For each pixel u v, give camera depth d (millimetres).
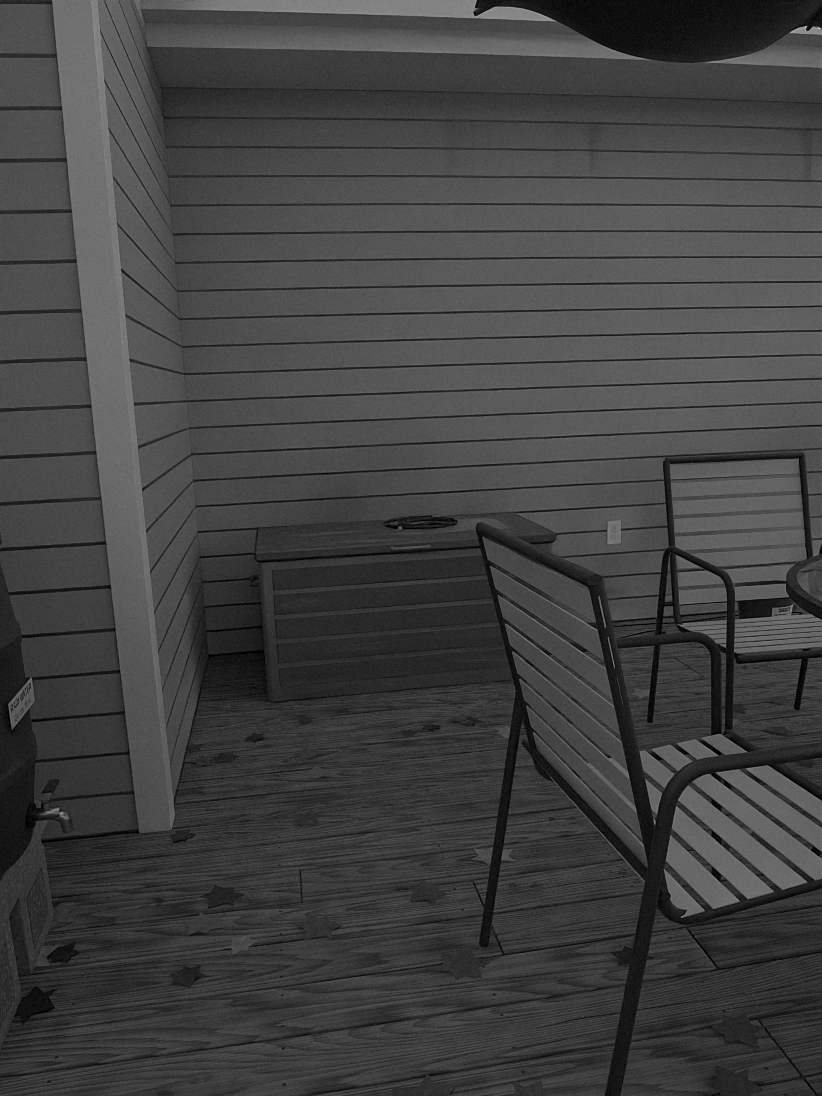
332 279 3531
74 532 2062
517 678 1570
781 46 3260
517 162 3565
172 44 2907
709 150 3691
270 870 2032
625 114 3601
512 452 3803
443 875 1985
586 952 1691
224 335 3502
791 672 3262
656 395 3865
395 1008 1556
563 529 3914
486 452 3783
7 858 1500
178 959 1714
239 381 3547
